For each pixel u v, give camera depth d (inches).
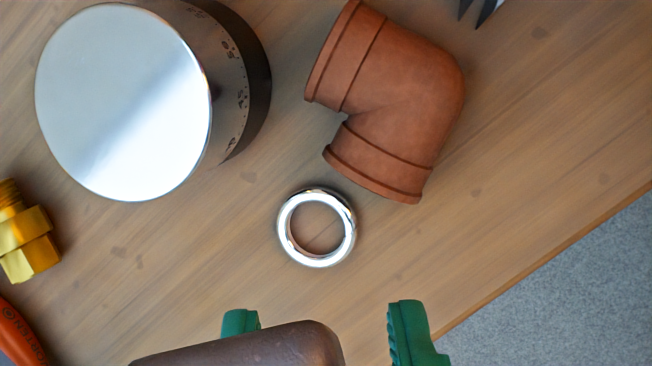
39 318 16.45
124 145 11.63
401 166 11.68
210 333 15.26
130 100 11.39
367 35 11.35
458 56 12.33
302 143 13.54
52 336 16.49
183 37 10.88
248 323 10.36
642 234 42.92
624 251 43.47
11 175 15.61
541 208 12.63
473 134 12.61
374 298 13.98
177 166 11.46
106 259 15.50
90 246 15.52
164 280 15.23
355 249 13.82
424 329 9.89
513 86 12.21
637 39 11.49
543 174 12.46
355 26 11.37
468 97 12.47
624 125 11.89
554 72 11.97
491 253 13.09
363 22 11.42
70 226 15.53
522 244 12.89
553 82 12.02
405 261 13.60
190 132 11.24
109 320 15.91
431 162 12.06
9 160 15.52
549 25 11.80
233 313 10.59
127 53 11.18
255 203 14.15
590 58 11.76
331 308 14.30
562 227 12.61
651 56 11.50
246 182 14.08
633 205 42.62
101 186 11.96
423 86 11.33
